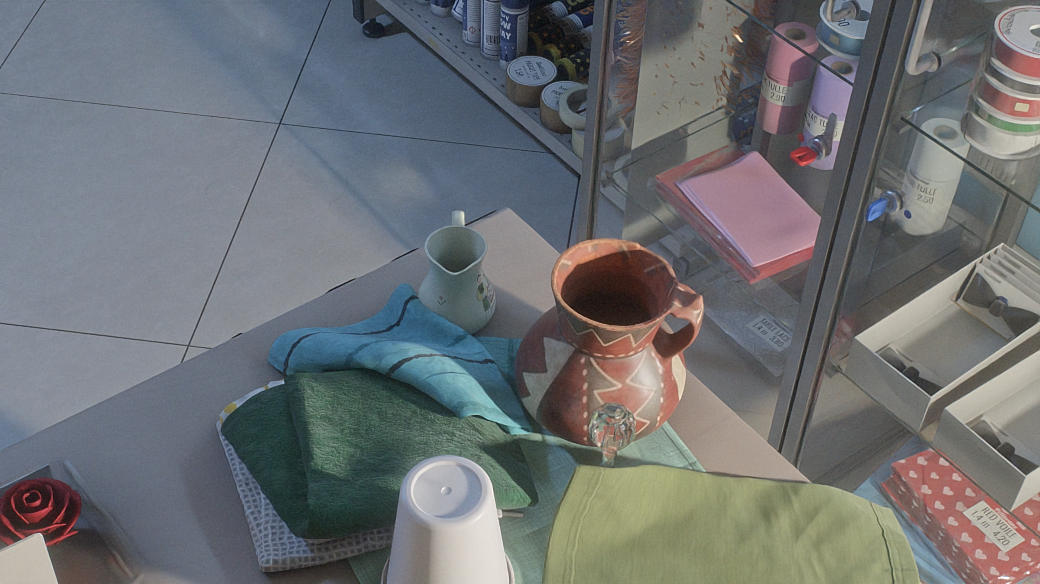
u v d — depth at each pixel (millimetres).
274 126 2779
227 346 1154
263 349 1153
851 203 1507
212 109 2812
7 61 2905
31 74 2876
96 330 2385
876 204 1448
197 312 2420
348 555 1004
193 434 1089
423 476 908
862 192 1486
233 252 2526
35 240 2535
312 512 964
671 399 1061
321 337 1110
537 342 1067
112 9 3044
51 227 2560
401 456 1014
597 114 1842
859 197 1493
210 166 2690
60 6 3047
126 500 1044
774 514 1044
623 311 1128
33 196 2617
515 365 1091
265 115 2803
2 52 2926
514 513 1032
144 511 1038
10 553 778
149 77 2880
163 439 1085
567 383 1041
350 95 2855
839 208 1529
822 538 1030
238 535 1025
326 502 971
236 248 2533
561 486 1061
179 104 2820
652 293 1055
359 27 3022
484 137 2772
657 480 1039
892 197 1458
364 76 2901
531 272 1224
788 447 1801
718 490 1054
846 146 1476
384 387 1072
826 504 1051
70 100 2822
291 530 984
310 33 3002
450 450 1025
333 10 3064
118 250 2522
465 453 1026
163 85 2862
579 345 1030
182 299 2441
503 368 1139
